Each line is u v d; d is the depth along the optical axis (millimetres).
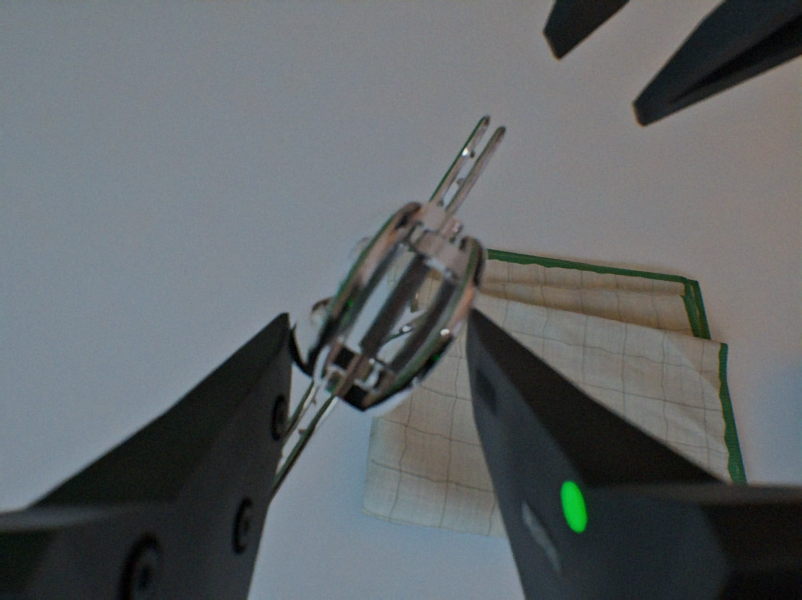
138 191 317
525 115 388
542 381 97
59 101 338
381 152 355
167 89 354
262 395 102
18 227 297
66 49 358
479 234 336
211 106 353
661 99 104
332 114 364
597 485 74
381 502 247
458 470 259
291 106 362
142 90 351
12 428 251
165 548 70
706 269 348
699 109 417
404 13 420
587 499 74
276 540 245
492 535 250
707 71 101
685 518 55
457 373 283
